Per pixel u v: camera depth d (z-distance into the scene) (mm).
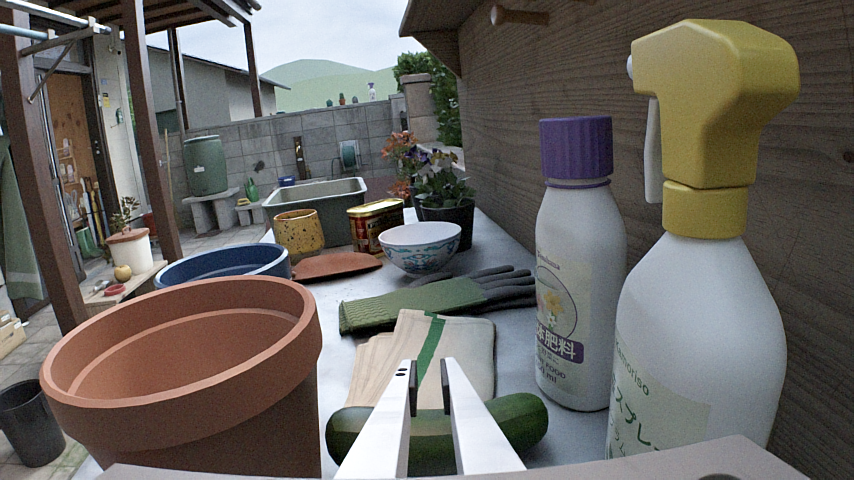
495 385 377
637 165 369
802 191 200
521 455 291
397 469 87
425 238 714
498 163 820
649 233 365
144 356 267
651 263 168
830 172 179
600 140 286
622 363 184
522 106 642
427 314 489
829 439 184
